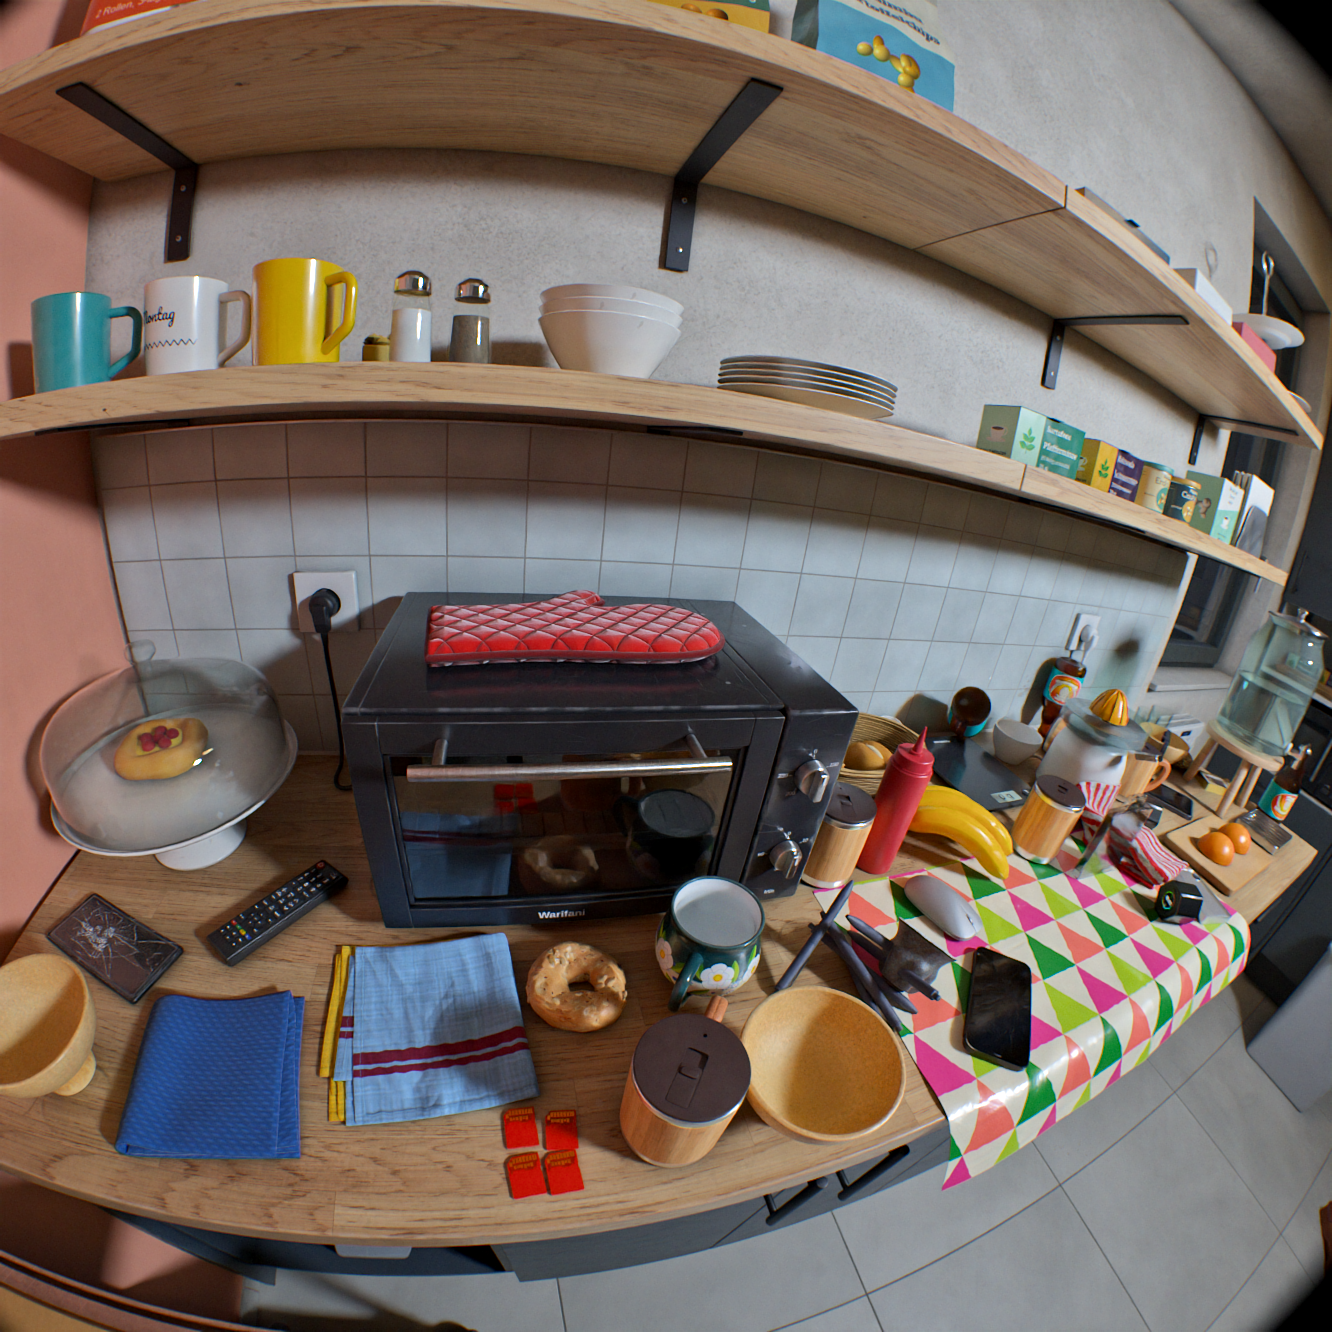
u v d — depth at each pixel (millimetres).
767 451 681
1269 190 557
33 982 270
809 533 747
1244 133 484
